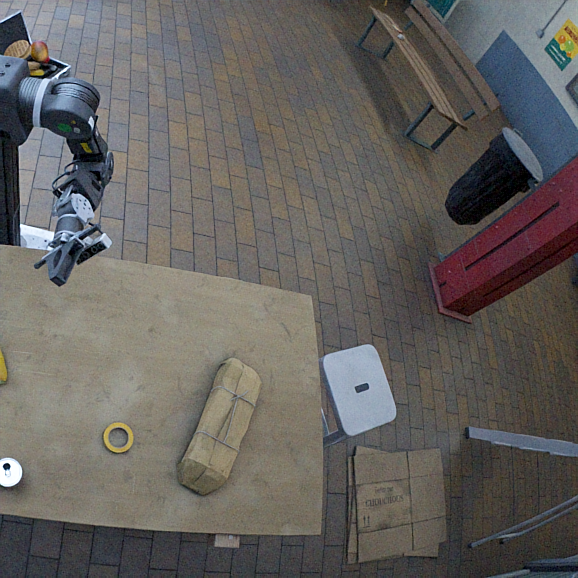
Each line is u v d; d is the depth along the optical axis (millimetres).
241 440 1010
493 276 1567
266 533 941
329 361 1179
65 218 812
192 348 1079
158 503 963
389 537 1593
